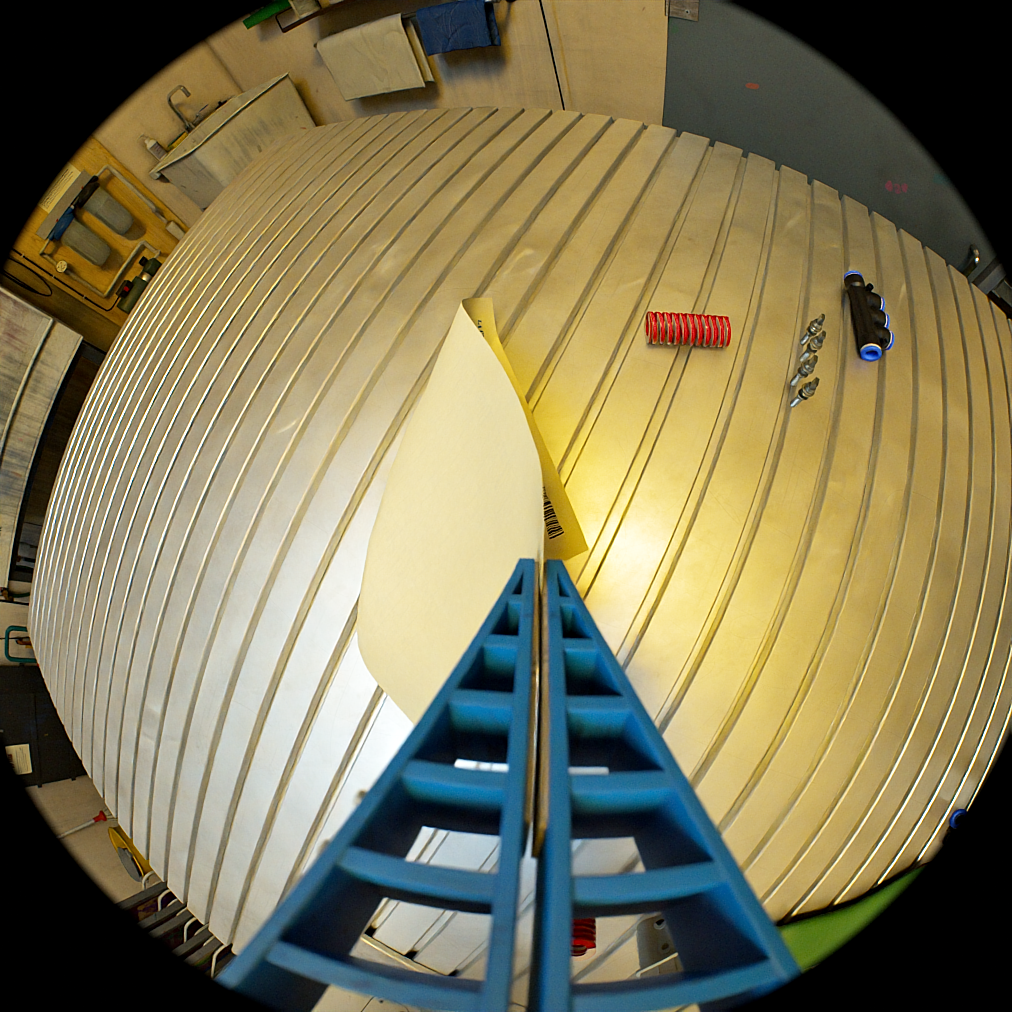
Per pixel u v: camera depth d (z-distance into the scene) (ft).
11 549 2.014
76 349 2.250
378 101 3.407
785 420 0.807
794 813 0.594
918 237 0.969
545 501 0.860
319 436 1.023
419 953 0.659
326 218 1.278
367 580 0.763
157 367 1.343
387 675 0.779
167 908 2.206
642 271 0.943
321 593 0.927
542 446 0.889
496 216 1.085
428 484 0.681
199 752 0.910
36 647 1.302
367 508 0.947
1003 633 0.501
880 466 0.716
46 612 1.300
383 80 2.761
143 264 3.500
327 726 0.854
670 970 0.391
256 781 0.856
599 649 0.219
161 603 1.048
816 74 0.615
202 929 2.283
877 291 0.826
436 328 1.021
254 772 0.863
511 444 0.481
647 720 0.167
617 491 0.841
